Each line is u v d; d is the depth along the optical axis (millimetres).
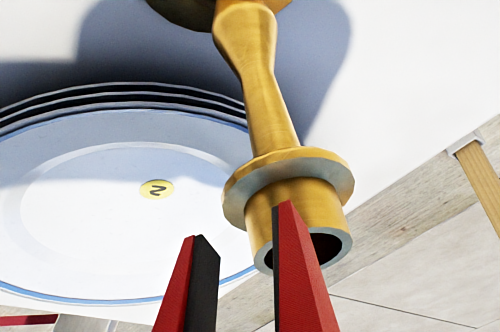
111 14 252
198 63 284
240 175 145
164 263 413
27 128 257
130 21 256
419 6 278
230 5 194
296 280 96
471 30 298
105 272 406
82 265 395
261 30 189
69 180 315
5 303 465
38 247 366
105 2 246
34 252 367
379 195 1882
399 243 2217
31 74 272
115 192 332
